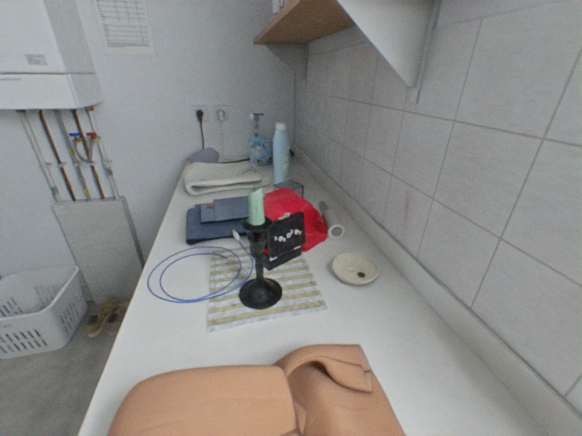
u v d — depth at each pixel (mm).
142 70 1302
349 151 889
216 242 766
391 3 471
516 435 360
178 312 540
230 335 493
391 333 501
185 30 1272
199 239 756
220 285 604
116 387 410
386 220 711
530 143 355
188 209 875
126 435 283
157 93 1359
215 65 1363
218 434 290
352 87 825
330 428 334
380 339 489
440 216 523
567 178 319
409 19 490
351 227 850
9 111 1253
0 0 892
